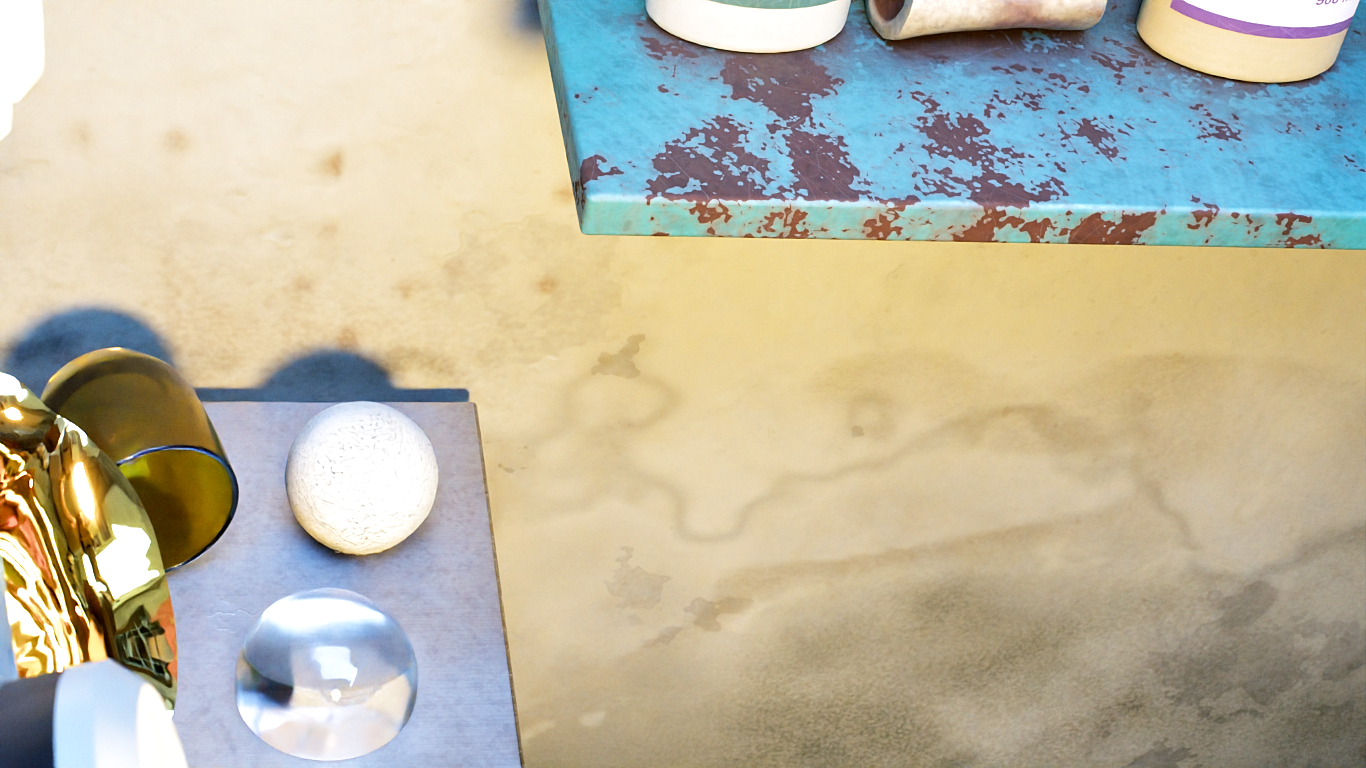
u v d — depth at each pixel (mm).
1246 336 1256
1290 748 1541
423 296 1143
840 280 1180
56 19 999
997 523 1331
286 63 1034
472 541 1100
